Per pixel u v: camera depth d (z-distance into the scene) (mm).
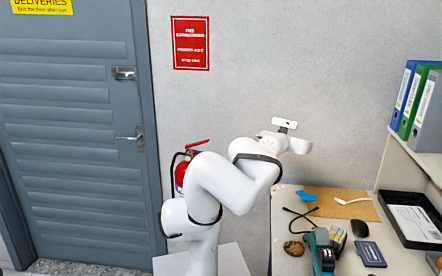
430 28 1120
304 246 1078
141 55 1295
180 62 1295
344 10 1132
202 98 1355
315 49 1204
